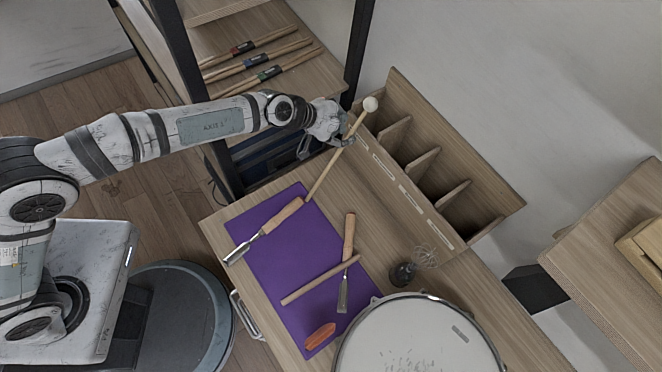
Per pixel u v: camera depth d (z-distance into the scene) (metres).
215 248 0.921
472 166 0.807
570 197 0.647
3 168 0.416
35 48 1.938
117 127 0.478
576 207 0.647
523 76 0.603
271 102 0.649
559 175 0.643
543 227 0.739
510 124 0.676
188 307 1.431
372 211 1.019
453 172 0.877
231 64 1.029
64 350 0.714
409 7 0.740
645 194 0.461
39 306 0.626
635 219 0.442
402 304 0.760
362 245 0.969
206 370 1.370
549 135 0.619
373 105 0.862
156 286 1.453
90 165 0.471
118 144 0.479
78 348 0.718
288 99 0.672
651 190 0.465
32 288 0.574
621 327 0.377
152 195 1.901
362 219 1.004
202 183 1.966
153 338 1.367
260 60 1.029
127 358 1.272
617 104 0.504
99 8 1.973
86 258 0.798
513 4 0.555
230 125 0.605
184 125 0.546
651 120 0.479
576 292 0.396
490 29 0.610
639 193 0.461
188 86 0.675
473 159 0.793
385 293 0.917
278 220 0.945
